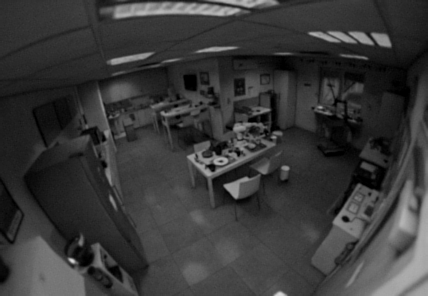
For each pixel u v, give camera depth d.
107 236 1.501
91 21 0.383
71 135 2.760
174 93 7.609
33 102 1.386
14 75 0.490
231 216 2.768
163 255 2.166
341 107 4.319
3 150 0.737
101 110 4.715
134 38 0.774
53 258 0.519
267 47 2.139
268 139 5.248
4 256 0.328
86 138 1.510
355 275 0.475
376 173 1.890
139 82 7.173
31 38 0.274
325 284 1.170
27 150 1.119
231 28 0.867
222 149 3.329
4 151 0.748
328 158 3.910
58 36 0.367
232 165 2.843
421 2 0.115
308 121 5.456
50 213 1.098
